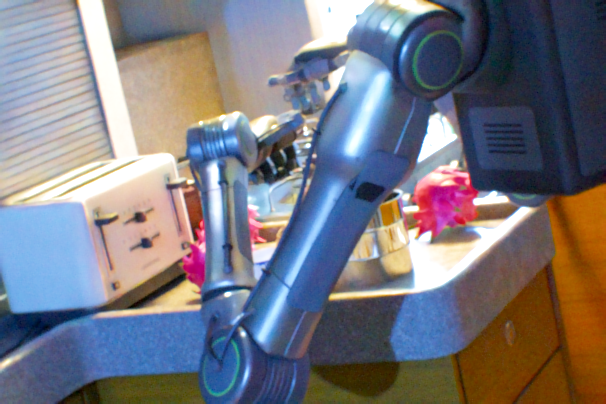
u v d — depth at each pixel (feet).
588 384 11.316
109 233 7.669
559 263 11.159
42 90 8.457
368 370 6.903
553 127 5.394
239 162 6.207
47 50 8.534
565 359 8.067
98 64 8.906
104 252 7.607
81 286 7.547
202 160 6.240
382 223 7.246
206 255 6.033
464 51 5.390
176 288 8.138
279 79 7.967
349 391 6.979
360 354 6.841
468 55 5.404
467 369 6.845
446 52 5.336
